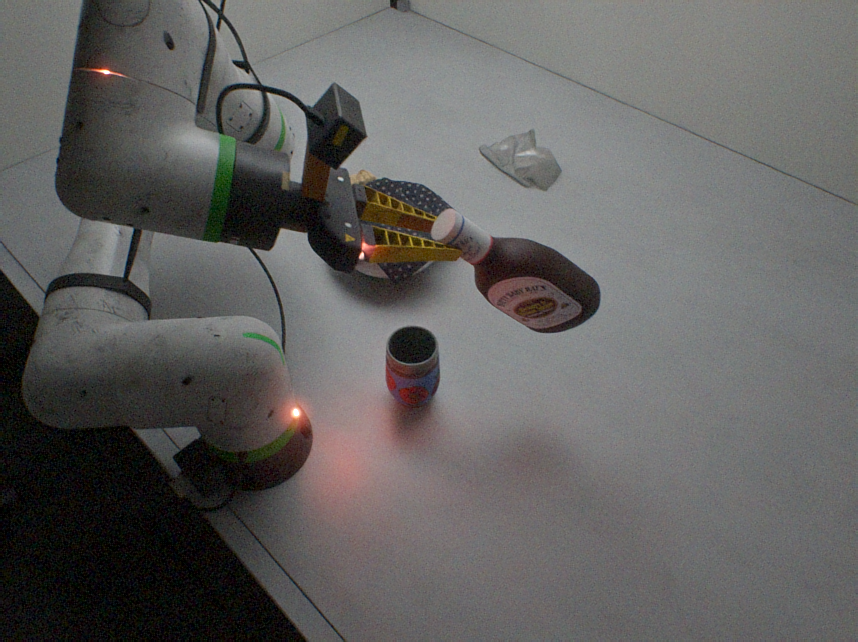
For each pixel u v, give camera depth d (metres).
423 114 1.511
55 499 1.700
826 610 0.774
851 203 1.299
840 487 0.882
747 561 0.813
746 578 0.799
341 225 0.607
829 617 0.769
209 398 0.718
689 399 0.977
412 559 0.812
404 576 0.797
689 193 1.317
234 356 0.717
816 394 0.985
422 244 0.660
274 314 1.087
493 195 1.308
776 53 1.247
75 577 1.566
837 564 0.812
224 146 0.563
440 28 1.813
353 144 0.555
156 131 0.531
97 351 0.721
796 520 0.850
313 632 0.756
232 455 0.814
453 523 0.844
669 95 1.456
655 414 0.959
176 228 0.566
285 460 0.864
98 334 0.740
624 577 0.799
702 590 0.789
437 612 0.769
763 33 1.243
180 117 0.549
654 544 0.827
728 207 1.288
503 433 0.935
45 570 1.576
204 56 0.573
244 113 0.759
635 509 0.859
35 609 1.516
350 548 0.820
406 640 0.748
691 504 0.864
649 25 1.397
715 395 0.983
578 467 0.899
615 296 1.121
